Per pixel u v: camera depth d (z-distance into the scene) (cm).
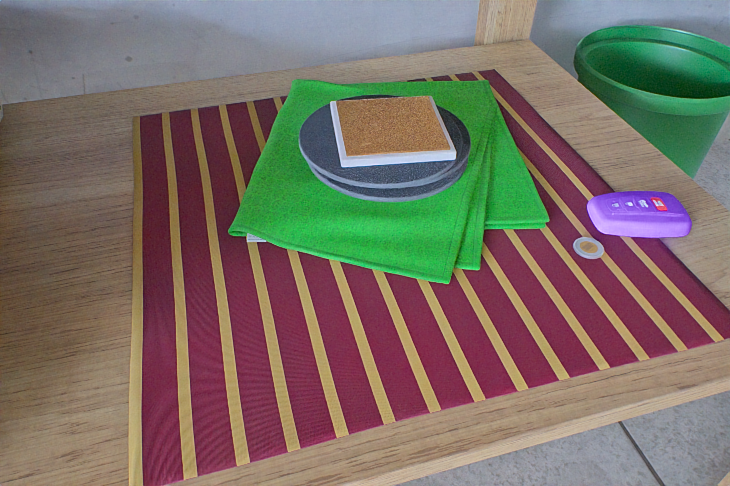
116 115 62.6
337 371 38.7
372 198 49.1
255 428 35.6
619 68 90.3
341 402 36.9
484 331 41.2
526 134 60.1
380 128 52.6
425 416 36.4
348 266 45.9
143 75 75.9
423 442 35.1
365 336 40.8
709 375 38.7
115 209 51.0
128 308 42.7
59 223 49.6
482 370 38.8
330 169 49.7
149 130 60.3
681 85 88.3
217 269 45.5
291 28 77.3
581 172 55.3
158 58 75.0
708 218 50.6
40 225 49.4
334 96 62.8
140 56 74.2
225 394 37.3
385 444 35.0
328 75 69.7
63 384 37.9
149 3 70.4
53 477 33.4
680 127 74.5
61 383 38.0
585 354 39.8
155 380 38.1
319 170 50.0
